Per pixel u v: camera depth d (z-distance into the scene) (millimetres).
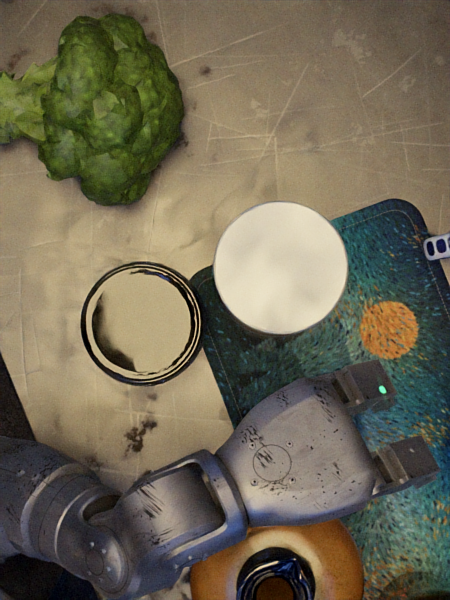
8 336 1086
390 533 1077
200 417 1083
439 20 1099
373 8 1099
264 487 840
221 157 1093
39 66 1041
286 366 1083
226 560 951
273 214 988
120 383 1084
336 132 1094
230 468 845
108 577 857
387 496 1078
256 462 845
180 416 1083
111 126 962
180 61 1097
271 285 986
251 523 848
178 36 1098
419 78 1097
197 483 843
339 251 987
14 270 1089
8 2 1099
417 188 1092
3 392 1982
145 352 974
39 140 1005
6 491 919
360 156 1094
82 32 964
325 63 1097
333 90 1096
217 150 1094
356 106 1095
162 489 830
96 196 1005
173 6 1099
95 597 1968
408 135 1094
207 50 1097
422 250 1088
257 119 1095
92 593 1968
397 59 1097
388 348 1084
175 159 1093
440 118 1095
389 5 1099
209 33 1098
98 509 904
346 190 1092
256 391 1082
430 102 1096
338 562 949
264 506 839
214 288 1086
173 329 974
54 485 909
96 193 1001
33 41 1098
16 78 1096
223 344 1084
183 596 1076
